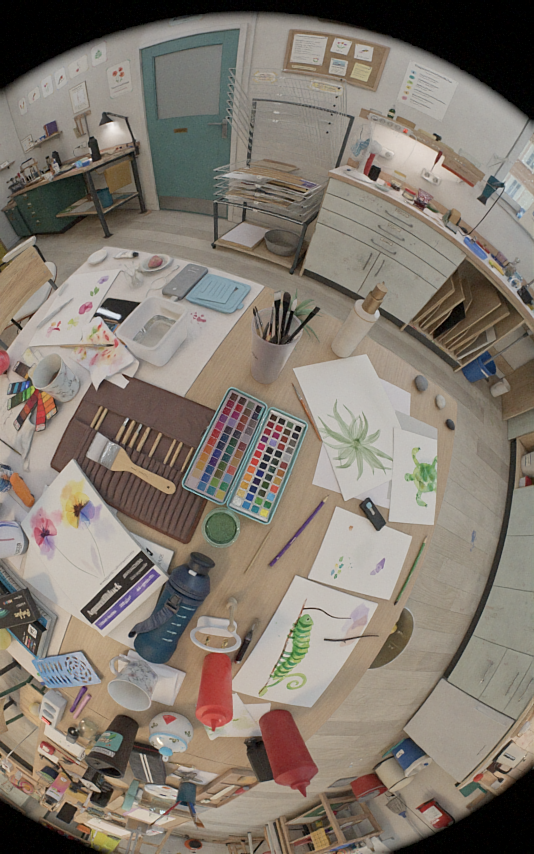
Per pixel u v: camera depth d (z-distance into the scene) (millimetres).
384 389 523
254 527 431
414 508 457
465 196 572
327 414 493
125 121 658
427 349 1520
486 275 726
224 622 378
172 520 413
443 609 1053
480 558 1147
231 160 1101
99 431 450
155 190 1536
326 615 392
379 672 941
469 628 993
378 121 362
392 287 1237
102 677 317
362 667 362
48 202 1194
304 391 502
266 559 418
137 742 257
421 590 1088
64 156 925
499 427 1434
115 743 186
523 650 420
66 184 1186
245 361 511
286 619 388
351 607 398
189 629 374
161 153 1088
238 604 394
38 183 847
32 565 359
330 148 729
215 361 506
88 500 395
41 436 438
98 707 284
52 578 359
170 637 313
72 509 388
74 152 909
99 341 490
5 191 904
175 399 469
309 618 390
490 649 671
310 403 496
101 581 361
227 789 202
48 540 366
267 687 343
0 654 708
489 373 1260
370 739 749
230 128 796
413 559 431
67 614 350
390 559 425
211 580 402
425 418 516
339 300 1542
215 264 1551
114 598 355
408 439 493
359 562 422
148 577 373
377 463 475
